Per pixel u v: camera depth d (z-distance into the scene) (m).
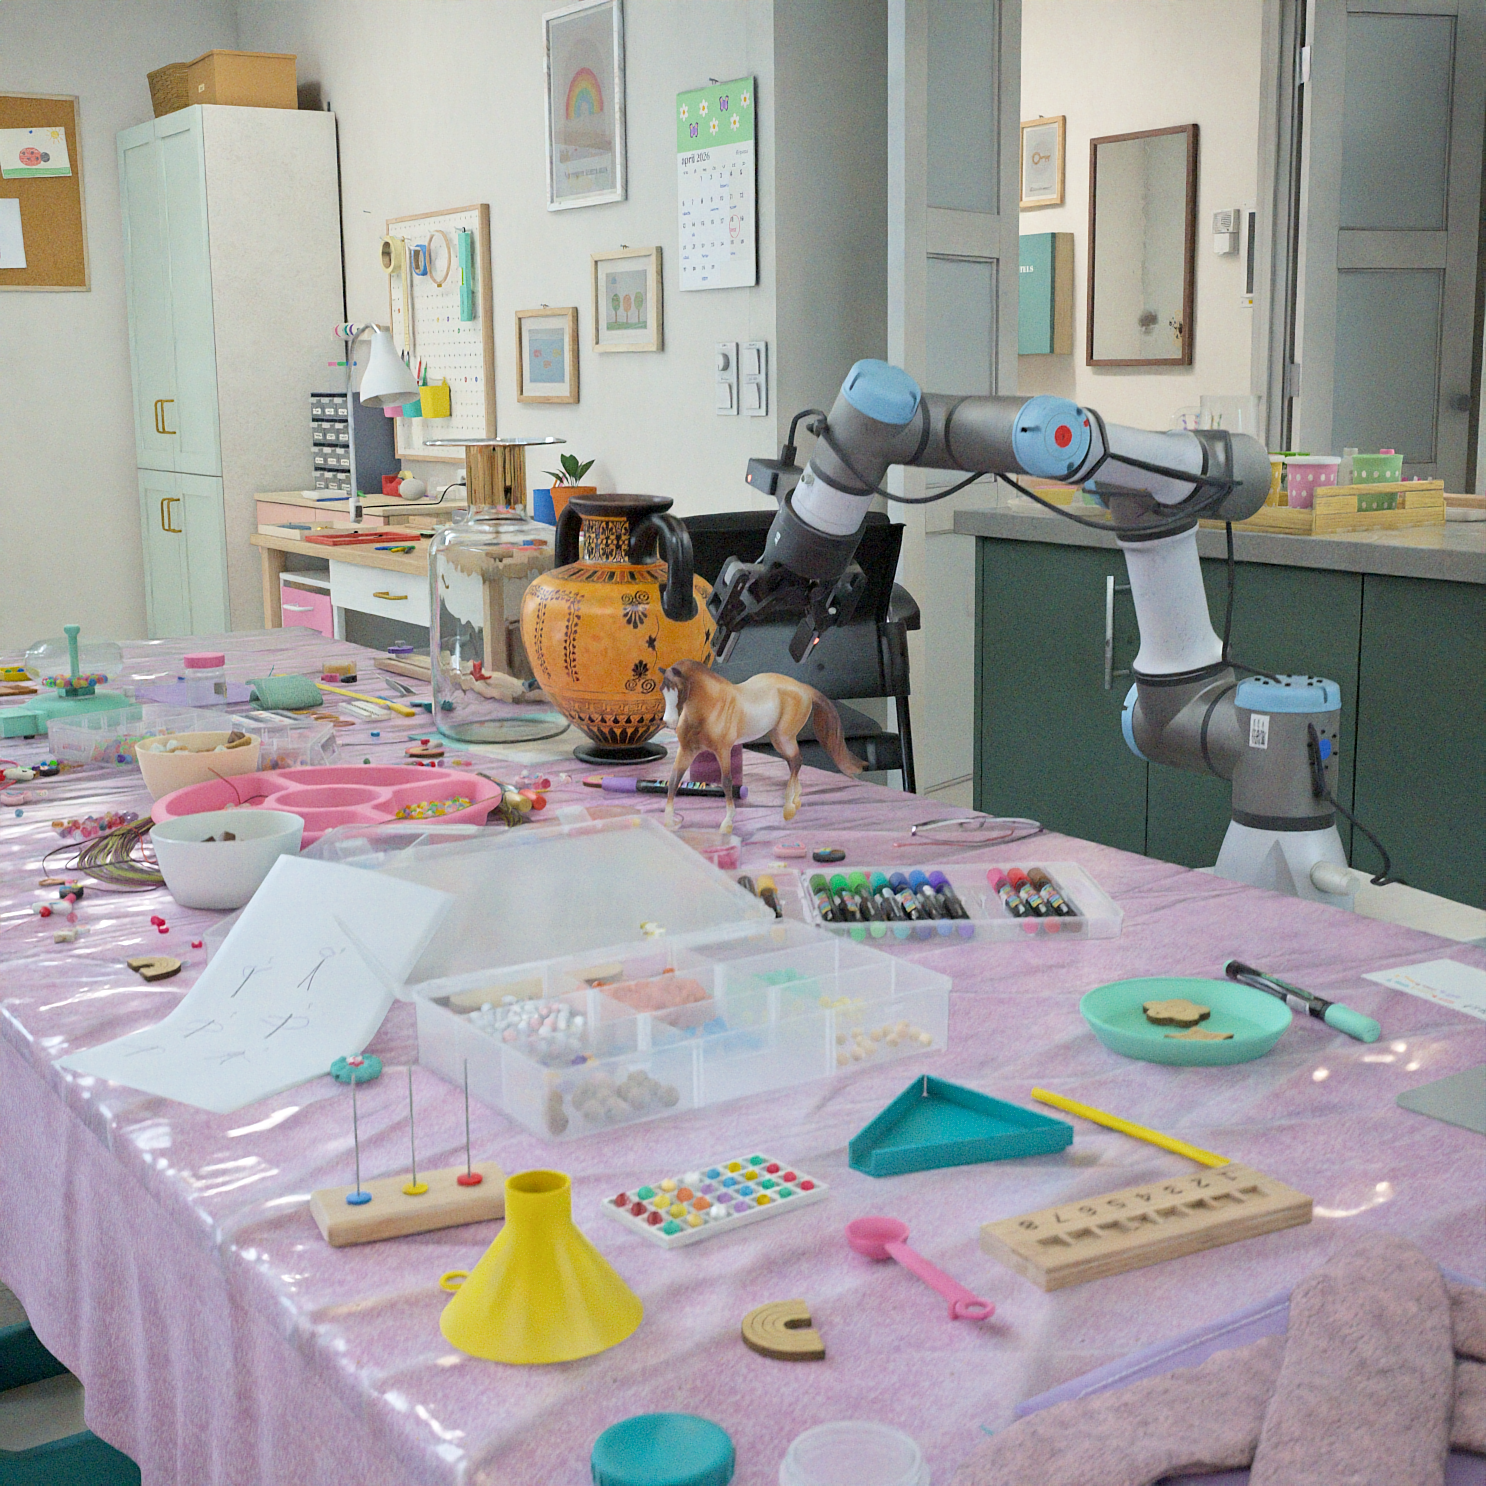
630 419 4.711
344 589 4.523
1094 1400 0.735
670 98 4.418
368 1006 1.162
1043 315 6.423
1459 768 2.552
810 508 1.691
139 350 6.378
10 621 6.412
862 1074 1.111
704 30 4.278
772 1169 0.964
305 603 4.779
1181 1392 0.743
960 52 4.162
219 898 1.462
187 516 6.157
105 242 6.404
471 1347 0.798
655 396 4.607
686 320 4.461
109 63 6.331
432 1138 1.025
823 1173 0.975
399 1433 0.750
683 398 4.507
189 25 6.450
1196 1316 0.823
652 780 1.857
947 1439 0.731
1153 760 1.905
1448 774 2.567
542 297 5.006
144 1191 1.016
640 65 4.506
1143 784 3.032
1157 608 1.825
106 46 6.319
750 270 4.208
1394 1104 1.057
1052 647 3.169
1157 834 3.018
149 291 6.230
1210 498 1.676
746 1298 0.844
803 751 3.552
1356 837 2.702
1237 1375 0.756
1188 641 1.830
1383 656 2.632
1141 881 1.523
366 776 1.847
